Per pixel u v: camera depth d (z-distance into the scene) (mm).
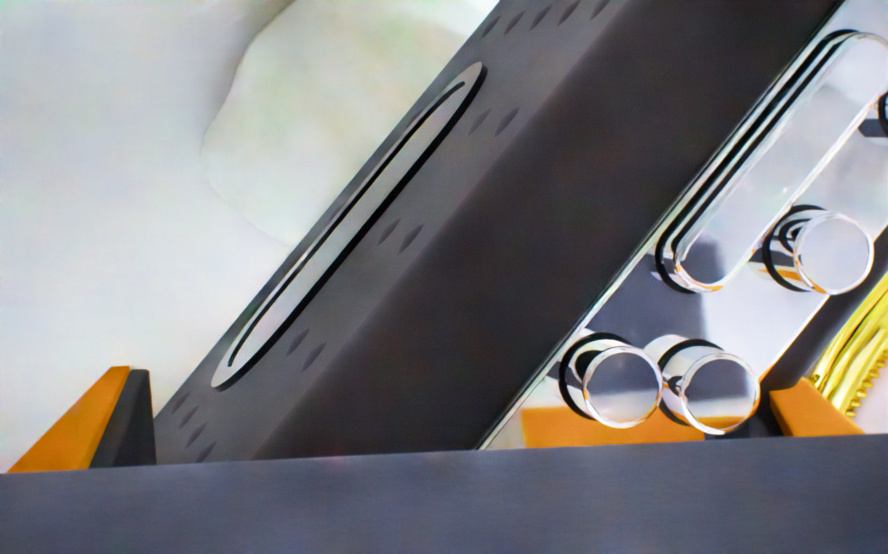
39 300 378
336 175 342
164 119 365
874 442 116
